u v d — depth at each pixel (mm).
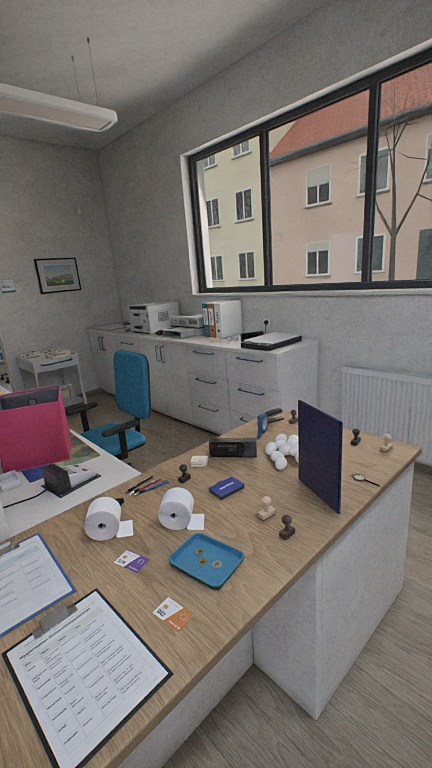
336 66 2372
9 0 2098
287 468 1430
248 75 2835
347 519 1122
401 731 1215
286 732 1236
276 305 3202
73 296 4683
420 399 2430
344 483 1304
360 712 1274
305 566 971
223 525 1140
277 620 1272
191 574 943
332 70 2395
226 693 1361
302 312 3028
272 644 1332
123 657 765
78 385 4925
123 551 1067
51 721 665
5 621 871
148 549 1066
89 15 2263
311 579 1094
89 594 927
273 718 1276
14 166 4020
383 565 1483
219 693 1329
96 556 1056
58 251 4471
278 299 3170
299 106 2702
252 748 1202
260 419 1712
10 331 4259
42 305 4449
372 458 1451
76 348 4822
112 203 4649
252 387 2905
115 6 2206
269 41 2648
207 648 773
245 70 2843
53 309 4543
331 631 1223
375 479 1312
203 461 1486
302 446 1284
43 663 767
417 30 2033
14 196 4065
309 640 1174
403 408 2527
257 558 1000
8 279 4158
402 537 1598
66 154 4355
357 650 1435
